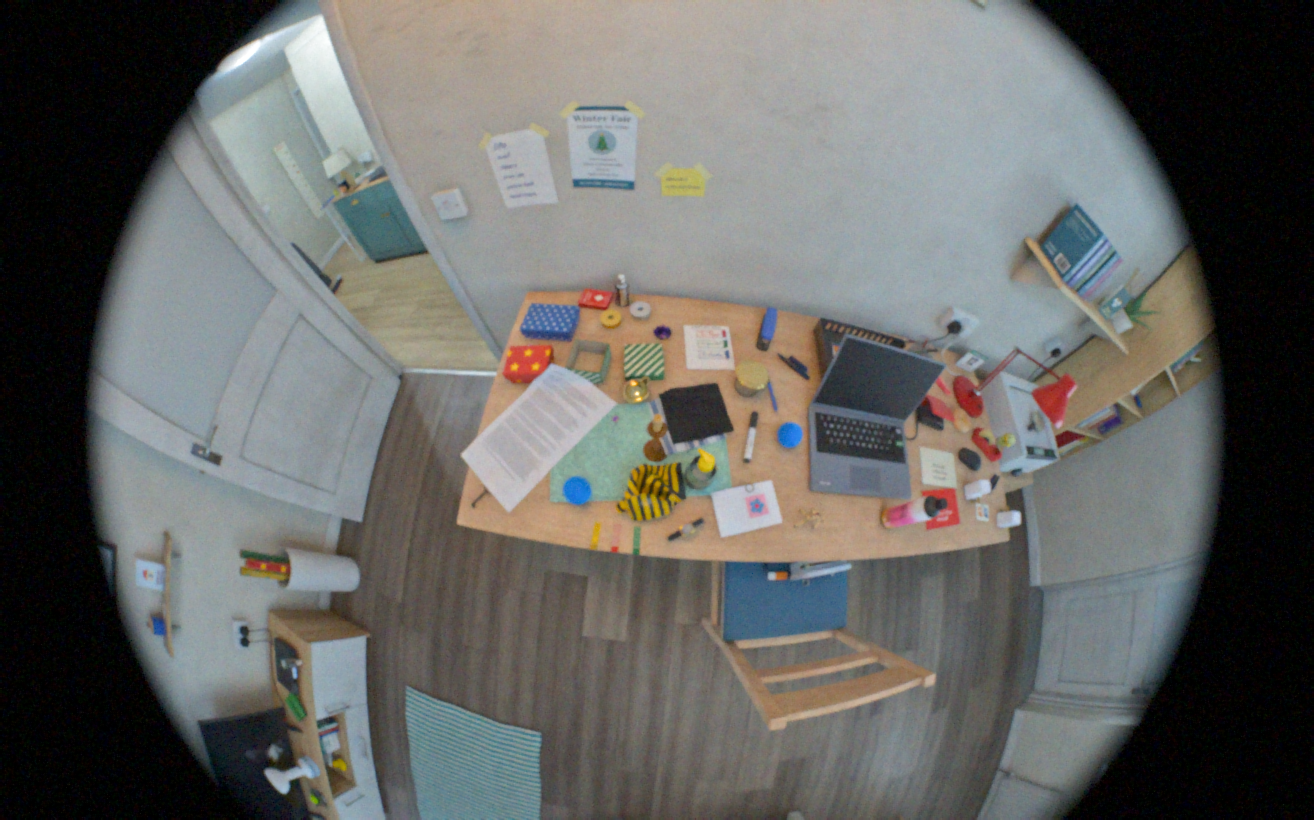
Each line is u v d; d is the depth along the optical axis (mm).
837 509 724
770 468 764
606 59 356
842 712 1041
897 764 846
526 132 498
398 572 1261
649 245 809
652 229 758
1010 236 465
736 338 909
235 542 602
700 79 389
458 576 1285
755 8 233
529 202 680
